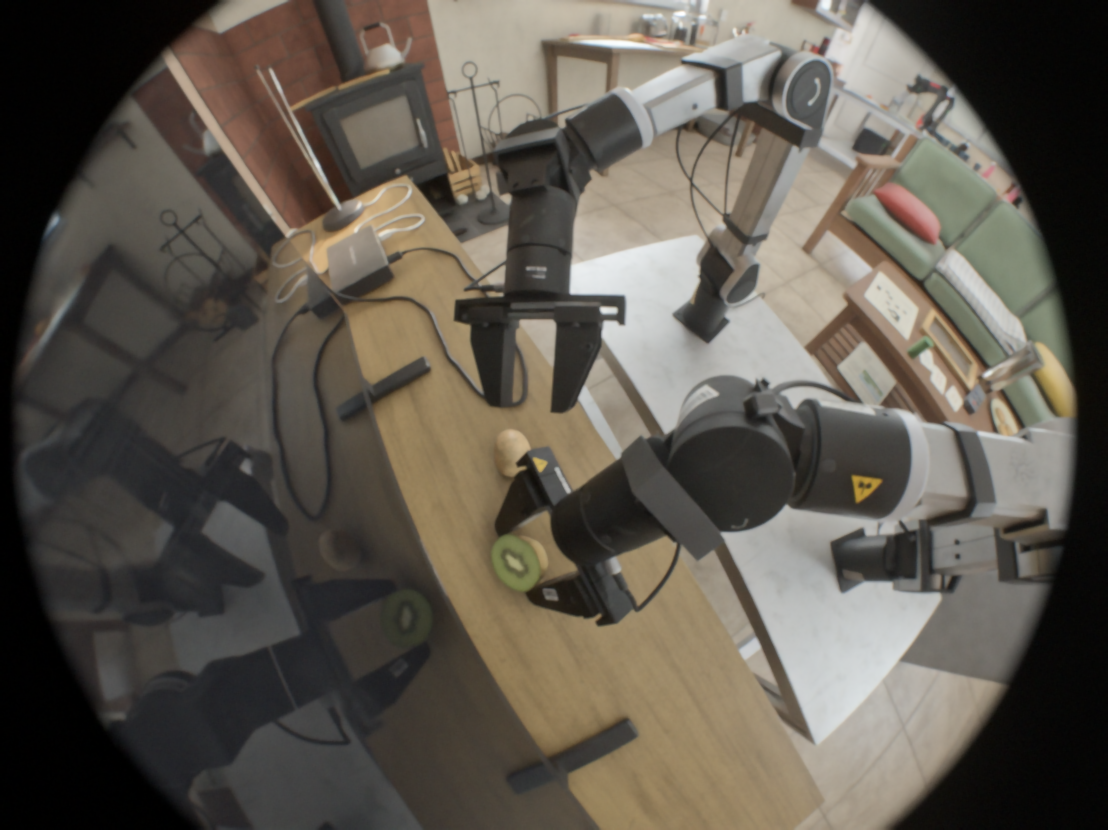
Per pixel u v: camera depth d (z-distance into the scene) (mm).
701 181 1578
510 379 270
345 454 203
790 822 150
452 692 149
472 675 185
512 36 1038
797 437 110
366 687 96
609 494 172
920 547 209
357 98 731
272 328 166
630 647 266
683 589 285
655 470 130
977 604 350
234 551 76
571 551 199
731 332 512
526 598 291
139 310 62
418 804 69
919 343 494
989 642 278
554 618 282
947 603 445
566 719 239
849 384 804
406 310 446
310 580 107
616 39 1053
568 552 201
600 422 813
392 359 410
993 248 579
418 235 527
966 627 360
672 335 511
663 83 162
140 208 62
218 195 127
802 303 1145
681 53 942
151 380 64
